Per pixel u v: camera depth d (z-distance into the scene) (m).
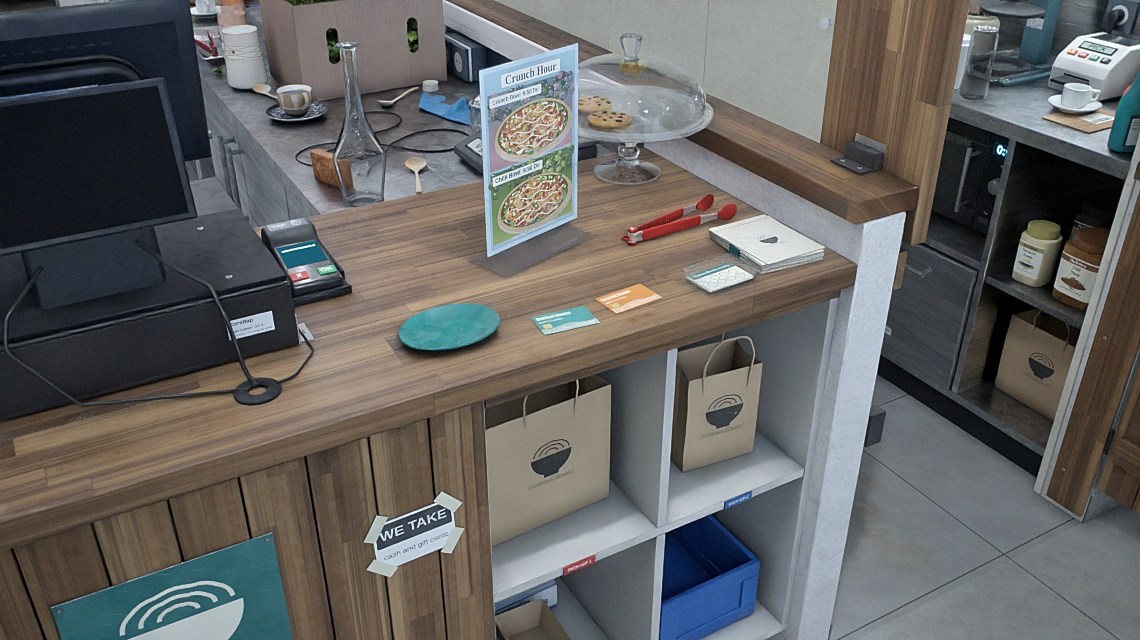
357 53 2.476
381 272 1.566
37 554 1.133
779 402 1.844
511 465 1.585
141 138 1.204
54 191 1.168
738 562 2.028
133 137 1.200
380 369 1.322
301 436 1.206
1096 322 2.299
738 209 1.782
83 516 1.107
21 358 1.191
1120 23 2.658
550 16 4.176
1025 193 2.490
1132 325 2.207
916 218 1.620
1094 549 2.389
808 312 1.708
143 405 1.249
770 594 2.034
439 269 1.575
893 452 2.716
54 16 1.215
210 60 2.753
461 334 1.393
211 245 1.398
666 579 2.126
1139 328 2.194
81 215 1.185
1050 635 2.158
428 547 1.432
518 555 1.629
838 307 1.666
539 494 1.649
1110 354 2.272
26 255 1.213
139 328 1.248
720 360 1.847
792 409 1.815
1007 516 2.491
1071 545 2.401
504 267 1.582
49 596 1.164
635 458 1.693
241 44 2.496
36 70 1.229
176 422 1.217
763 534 2.002
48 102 1.152
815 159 1.693
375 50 2.497
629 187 1.870
